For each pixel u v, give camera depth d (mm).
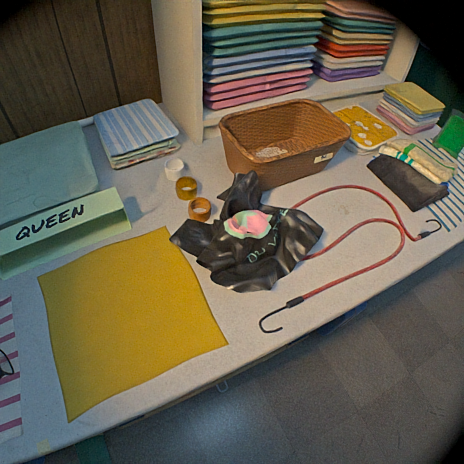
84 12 537
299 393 1038
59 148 601
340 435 951
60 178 546
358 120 697
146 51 671
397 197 578
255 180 483
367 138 655
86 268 490
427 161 559
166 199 578
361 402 1009
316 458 914
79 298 459
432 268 1324
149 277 479
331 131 583
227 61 555
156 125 634
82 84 669
